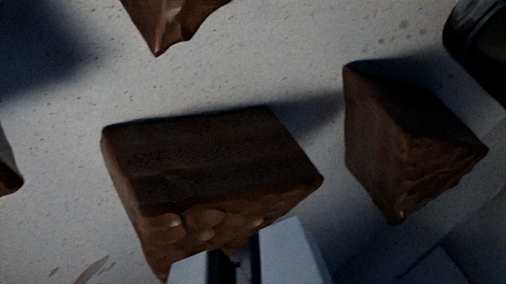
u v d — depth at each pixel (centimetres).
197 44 34.1
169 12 23.2
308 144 45.1
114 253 43.2
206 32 33.8
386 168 41.3
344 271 61.2
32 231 37.9
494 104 54.1
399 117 38.6
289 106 41.3
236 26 34.5
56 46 30.0
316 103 42.4
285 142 37.8
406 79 45.4
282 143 37.7
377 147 41.1
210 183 33.8
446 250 56.8
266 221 35.6
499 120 56.6
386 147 40.0
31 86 30.8
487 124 56.0
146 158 33.9
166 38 23.9
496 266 53.9
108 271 44.3
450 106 50.8
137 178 32.5
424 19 41.7
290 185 35.3
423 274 57.4
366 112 40.5
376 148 41.4
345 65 41.1
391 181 41.5
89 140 35.1
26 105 31.5
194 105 37.1
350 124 43.8
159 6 23.2
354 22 38.7
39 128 32.9
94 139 35.2
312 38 37.9
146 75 33.9
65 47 30.3
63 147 34.5
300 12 36.0
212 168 34.6
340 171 49.6
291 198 35.6
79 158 35.7
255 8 34.3
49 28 29.1
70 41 30.2
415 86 45.9
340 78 41.8
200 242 34.4
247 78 37.7
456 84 49.0
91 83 32.5
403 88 43.9
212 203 32.9
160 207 31.5
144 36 25.1
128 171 32.8
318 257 9.3
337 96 42.9
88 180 37.2
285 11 35.4
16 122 31.9
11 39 28.6
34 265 40.1
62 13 28.9
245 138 37.2
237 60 36.3
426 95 45.8
